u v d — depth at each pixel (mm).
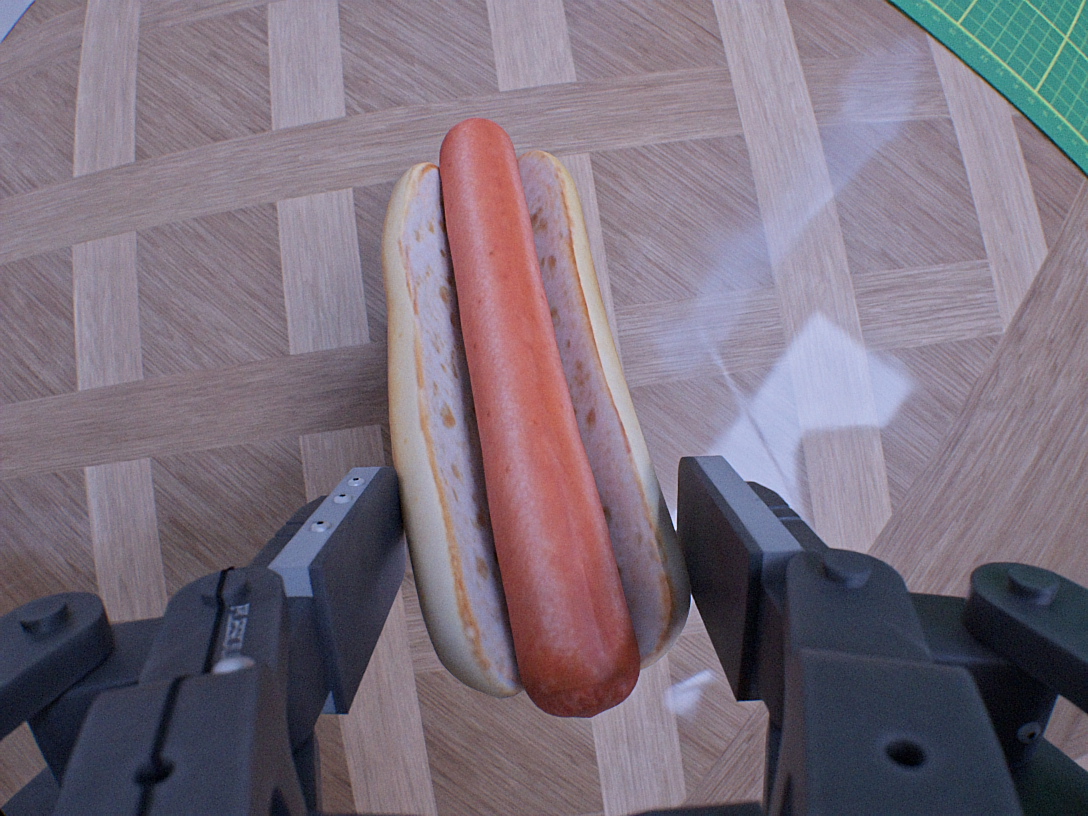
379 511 92
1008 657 51
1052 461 235
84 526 234
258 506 235
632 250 242
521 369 106
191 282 242
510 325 110
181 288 242
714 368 238
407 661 231
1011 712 52
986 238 242
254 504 235
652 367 239
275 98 248
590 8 250
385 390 238
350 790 227
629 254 242
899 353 239
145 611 232
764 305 240
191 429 237
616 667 80
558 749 228
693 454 236
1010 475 235
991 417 237
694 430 237
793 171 244
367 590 85
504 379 105
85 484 236
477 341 112
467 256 120
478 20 250
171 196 245
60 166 246
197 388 239
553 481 94
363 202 244
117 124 247
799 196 243
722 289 241
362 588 82
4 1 234
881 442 236
